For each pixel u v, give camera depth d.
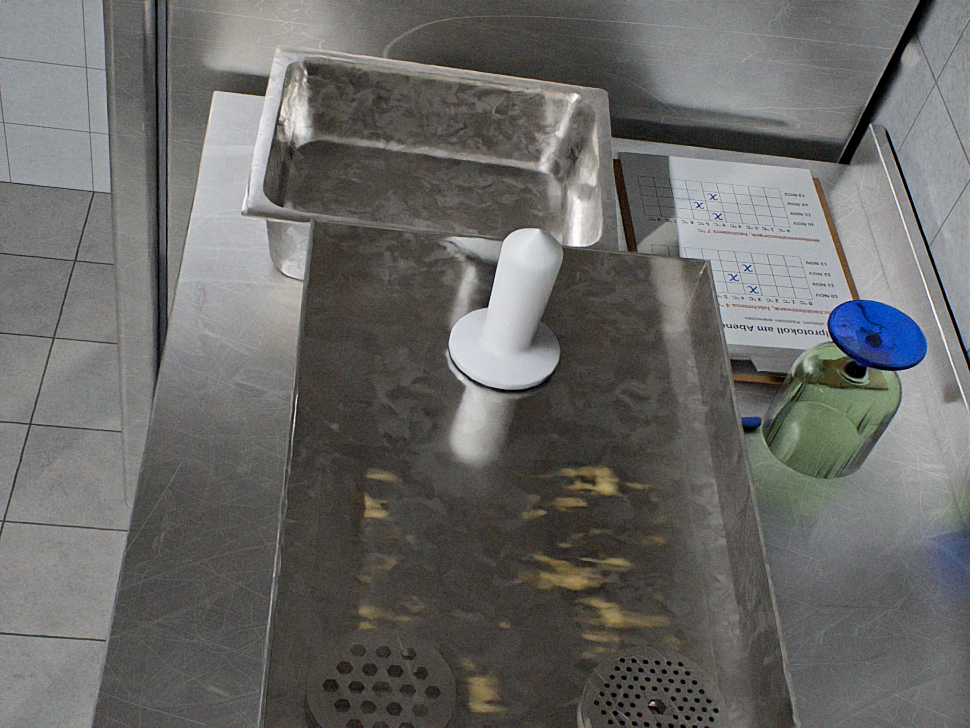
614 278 0.840
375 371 0.785
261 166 1.202
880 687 1.050
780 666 0.643
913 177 1.403
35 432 2.187
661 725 0.647
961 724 1.038
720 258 1.361
